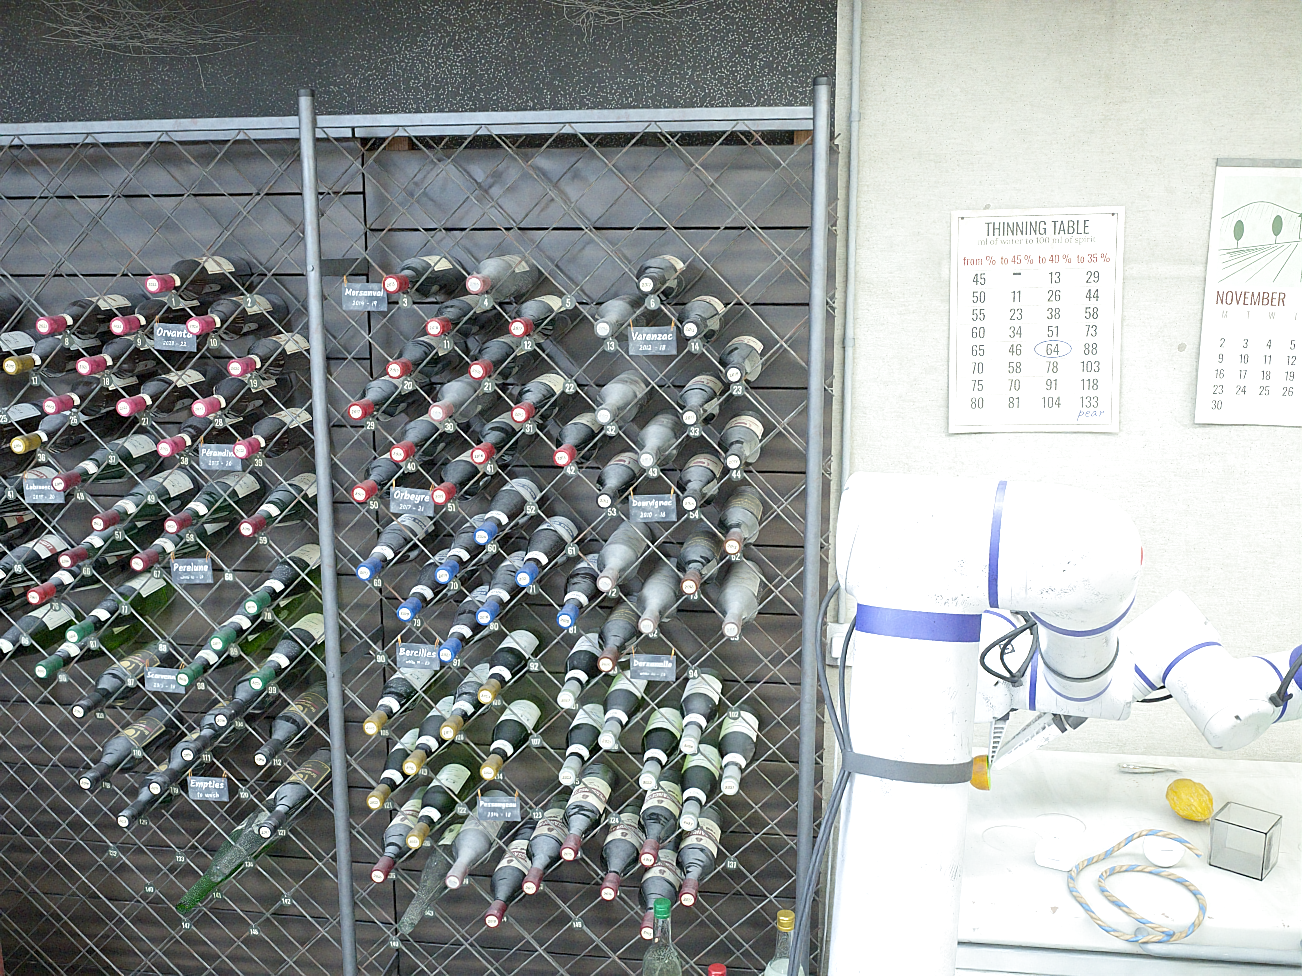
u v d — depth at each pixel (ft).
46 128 7.151
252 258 7.822
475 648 8.099
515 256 7.437
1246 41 7.018
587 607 7.329
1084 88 7.195
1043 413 7.546
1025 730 6.445
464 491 7.276
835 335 7.661
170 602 8.478
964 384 7.574
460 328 7.103
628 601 7.187
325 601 7.365
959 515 3.745
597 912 8.436
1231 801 6.861
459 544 7.428
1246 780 7.129
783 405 7.622
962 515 3.743
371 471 7.350
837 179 7.332
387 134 7.529
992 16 7.198
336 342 7.847
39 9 8.019
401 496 7.245
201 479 8.277
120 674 7.935
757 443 7.044
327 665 7.444
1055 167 7.296
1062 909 5.789
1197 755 7.809
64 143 7.843
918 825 3.739
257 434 7.343
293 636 7.537
